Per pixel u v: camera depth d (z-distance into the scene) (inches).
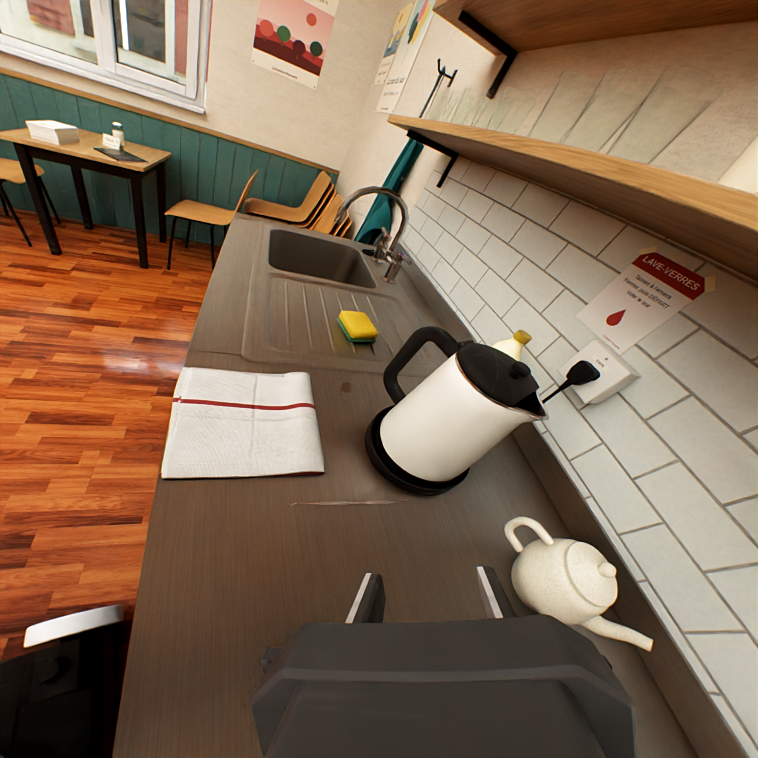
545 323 22.69
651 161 16.19
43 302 54.95
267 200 89.86
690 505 13.57
